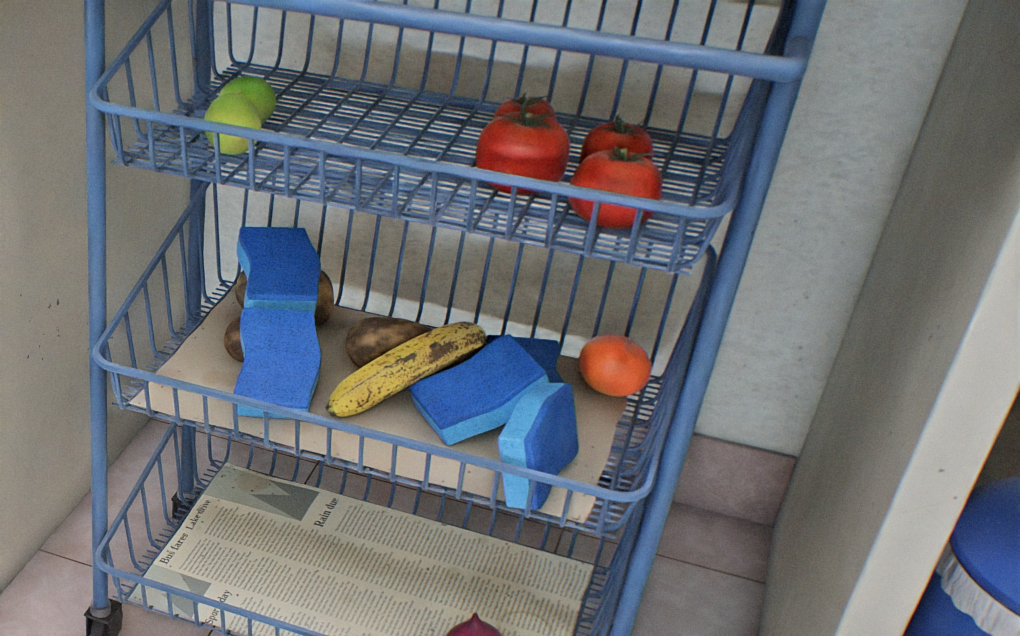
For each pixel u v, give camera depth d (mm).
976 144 964
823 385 1467
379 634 1274
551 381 1164
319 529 1405
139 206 1539
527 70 1427
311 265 1236
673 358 1152
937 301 940
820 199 1366
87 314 1485
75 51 1296
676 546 1544
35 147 1273
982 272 818
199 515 1424
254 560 1363
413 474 1096
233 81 1082
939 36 1245
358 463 1086
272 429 1149
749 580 1495
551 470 1058
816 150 1343
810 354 1455
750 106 981
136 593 1321
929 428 857
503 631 1277
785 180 1371
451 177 1028
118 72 1395
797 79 775
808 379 1471
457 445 1130
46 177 1310
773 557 1483
